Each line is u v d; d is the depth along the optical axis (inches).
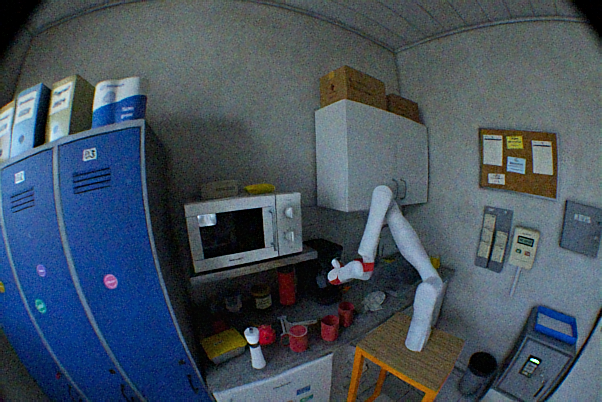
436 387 21.56
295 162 49.60
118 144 15.52
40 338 10.62
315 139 50.83
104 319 17.21
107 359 17.38
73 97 11.72
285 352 33.07
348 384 43.96
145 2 19.35
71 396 11.83
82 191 14.17
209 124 37.97
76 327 14.76
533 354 23.54
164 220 29.32
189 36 29.24
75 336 14.58
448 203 57.34
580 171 19.19
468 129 45.85
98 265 16.45
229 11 30.95
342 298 48.72
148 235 19.48
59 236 13.05
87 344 15.66
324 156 48.92
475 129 43.91
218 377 26.51
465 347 53.29
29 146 8.66
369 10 36.79
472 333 51.43
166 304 21.63
